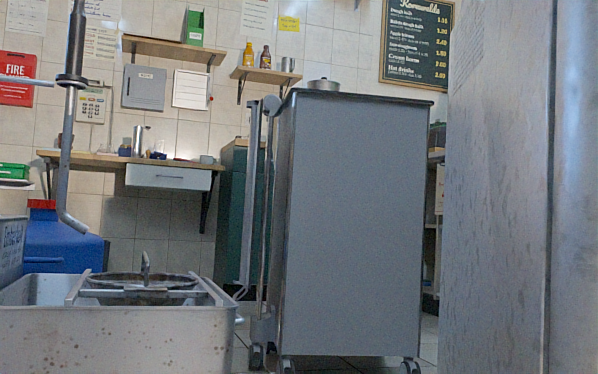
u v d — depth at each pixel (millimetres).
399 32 3758
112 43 3155
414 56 3787
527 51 538
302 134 1545
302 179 1537
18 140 2975
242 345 1937
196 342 810
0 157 2942
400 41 3757
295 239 1523
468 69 839
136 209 3157
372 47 3707
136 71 3113
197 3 3332
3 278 907
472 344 714
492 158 658
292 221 1525
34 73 2969
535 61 511
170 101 3250
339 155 1560
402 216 1580
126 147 3026
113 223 3112
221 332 822
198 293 889
